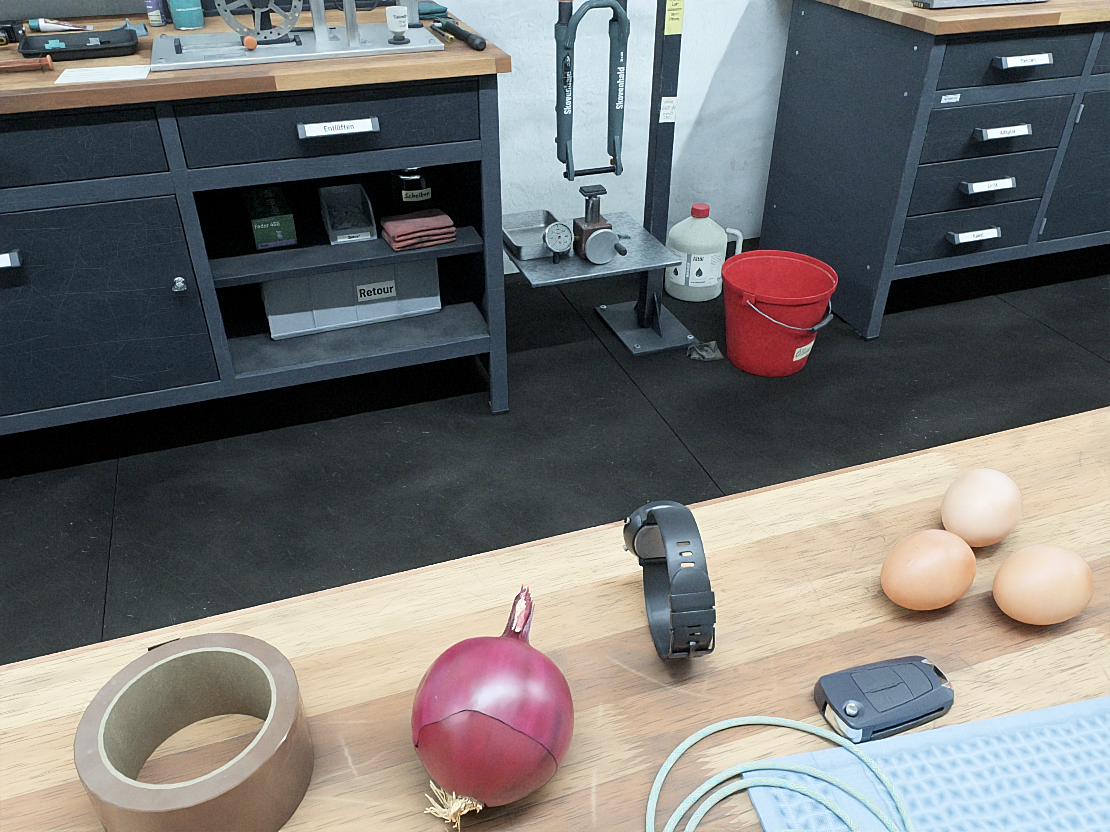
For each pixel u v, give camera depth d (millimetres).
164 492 1938
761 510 591
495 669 388
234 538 1815
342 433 2123
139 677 416
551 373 2352
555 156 2696
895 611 515
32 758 435
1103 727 446
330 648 493
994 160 2302
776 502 597
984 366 2381
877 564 548
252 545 1797
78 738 389
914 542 505
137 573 1731
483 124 1792
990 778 423
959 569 494
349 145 1728
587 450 2066
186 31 1906
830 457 2044
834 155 2474
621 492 1938
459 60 1681
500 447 2076
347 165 1747
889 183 2283
